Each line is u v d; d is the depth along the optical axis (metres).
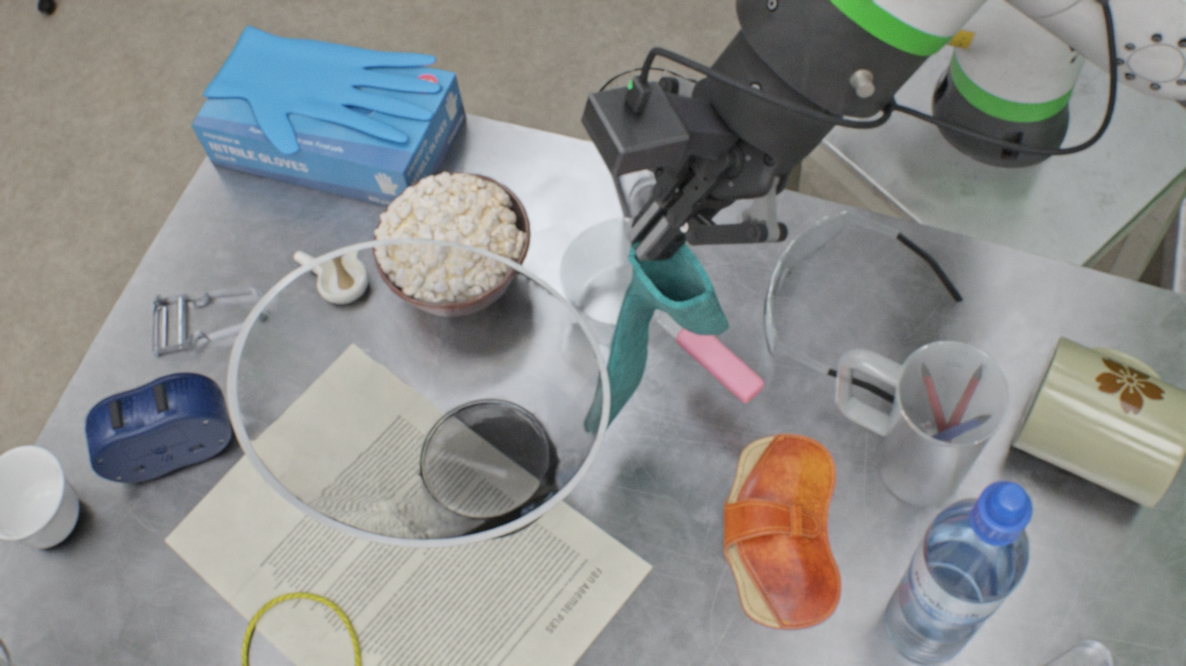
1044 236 1.150
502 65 2.430
